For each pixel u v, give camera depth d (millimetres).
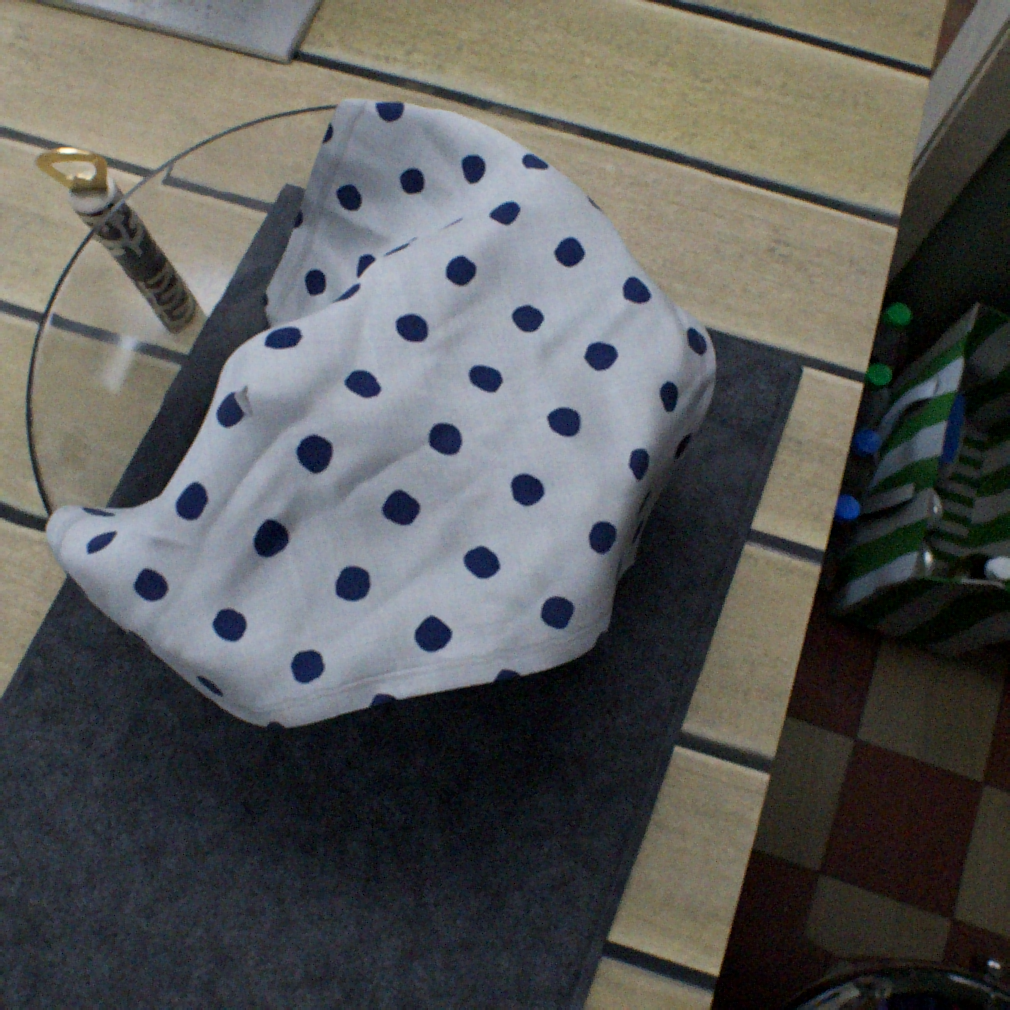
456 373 349
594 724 469
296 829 452
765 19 603
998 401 1361
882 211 561
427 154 409
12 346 530
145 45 593
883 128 579
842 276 548
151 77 585
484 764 462
